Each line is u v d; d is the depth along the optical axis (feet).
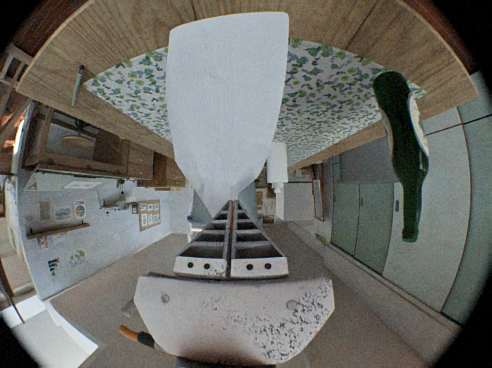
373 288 4.036
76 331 1.947
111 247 6.242
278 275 0.279
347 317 3.834
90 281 5.310
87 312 3.132
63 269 2.992
